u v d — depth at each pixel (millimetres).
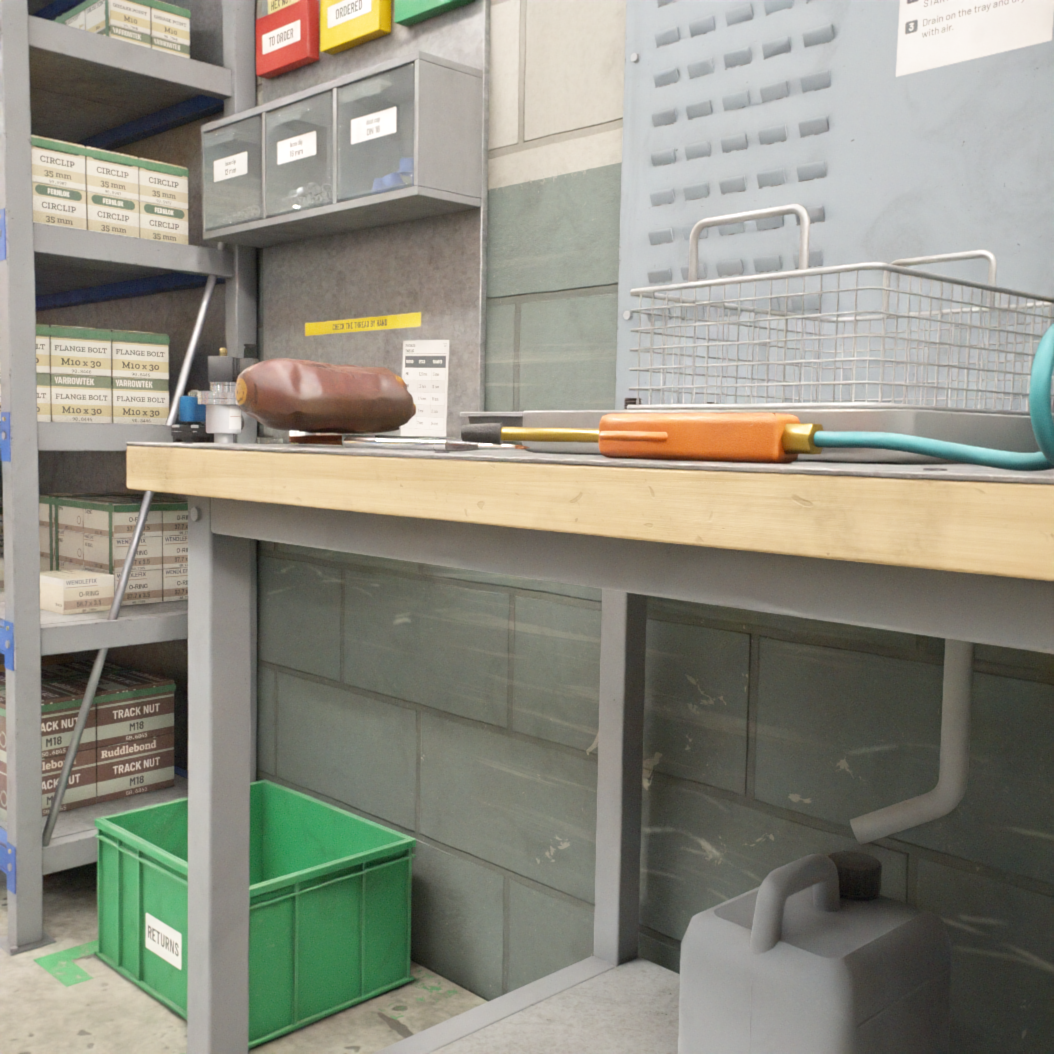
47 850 1858
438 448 831
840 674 1249
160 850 1652
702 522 564
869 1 1173
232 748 1015
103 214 1909
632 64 1393
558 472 633
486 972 1683
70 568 2169
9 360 1757
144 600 2089
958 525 473
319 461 795
